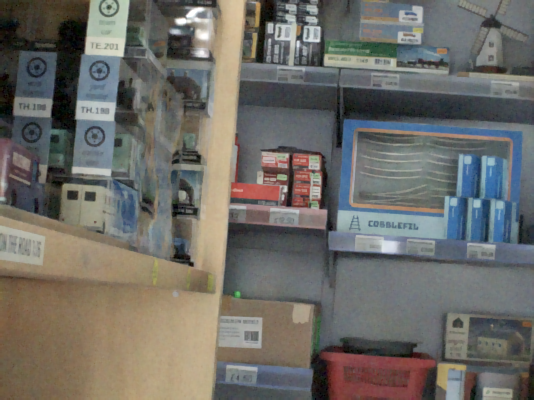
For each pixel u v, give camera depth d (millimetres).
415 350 2695
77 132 767
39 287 1022
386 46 2386
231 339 2182
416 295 2709
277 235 2749
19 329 1020
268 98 2671
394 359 2182
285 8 2440
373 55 2386
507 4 2491
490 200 2395
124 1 776
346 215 2452
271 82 2410
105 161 764
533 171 2720
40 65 775
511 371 2587
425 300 2706
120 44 773
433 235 2430
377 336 2705
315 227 2295
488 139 2441
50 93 772
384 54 2384
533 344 2608
